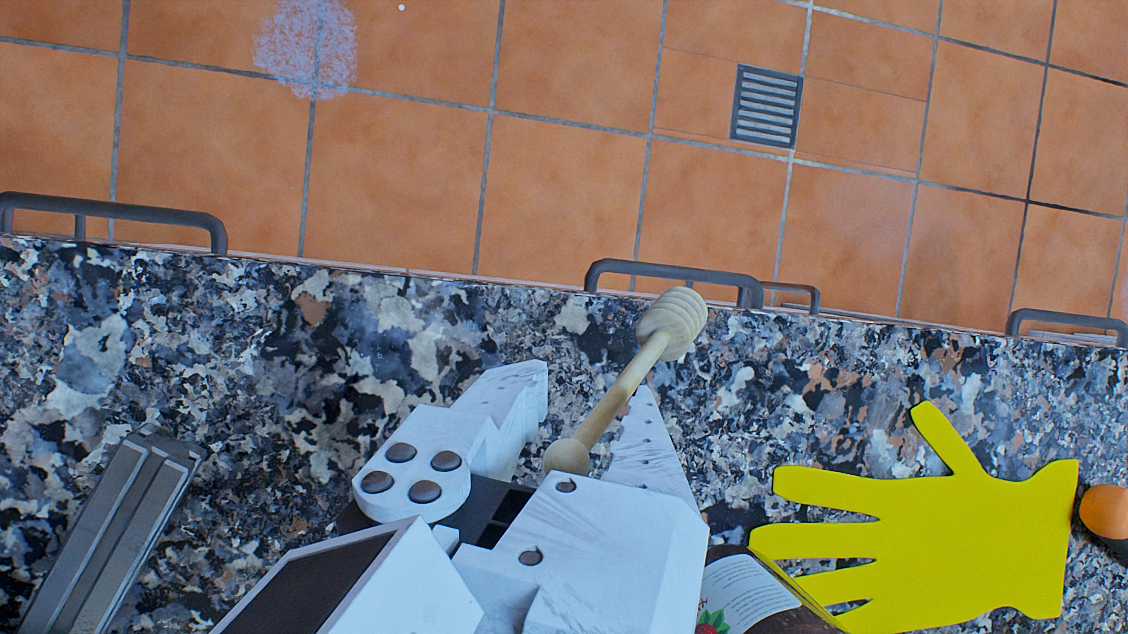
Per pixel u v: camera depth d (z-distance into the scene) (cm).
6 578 28.8
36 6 100.4
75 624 26.7
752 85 127.3
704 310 24.6
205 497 30.3
